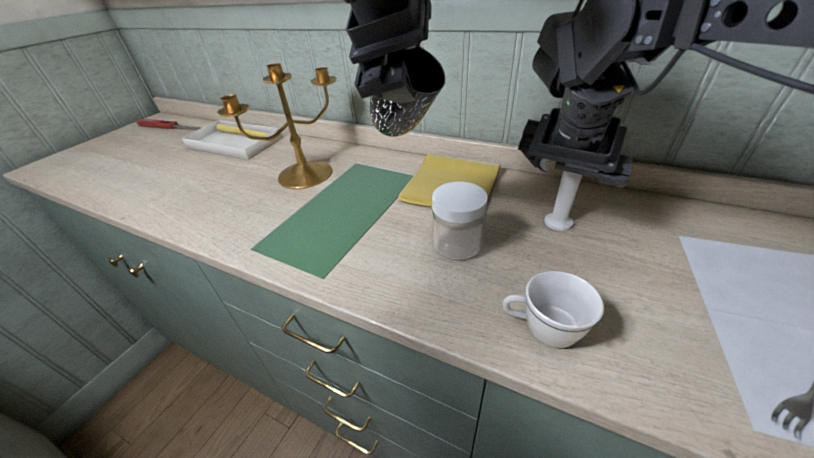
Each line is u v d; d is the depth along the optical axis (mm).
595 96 345
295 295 510
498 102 670
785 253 490
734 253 497
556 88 403
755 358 377
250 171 806
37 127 949
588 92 349
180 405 1250
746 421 330
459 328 434
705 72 509
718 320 416
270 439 1139
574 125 391
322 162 797
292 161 830
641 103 566
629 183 634
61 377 1141
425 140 778
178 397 1274
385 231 596
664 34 266
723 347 389
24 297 1009
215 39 904
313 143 902
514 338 417
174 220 670
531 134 486
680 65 515
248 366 1015
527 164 702
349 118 861
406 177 730
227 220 657
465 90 685
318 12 719
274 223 638
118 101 1101
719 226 544
